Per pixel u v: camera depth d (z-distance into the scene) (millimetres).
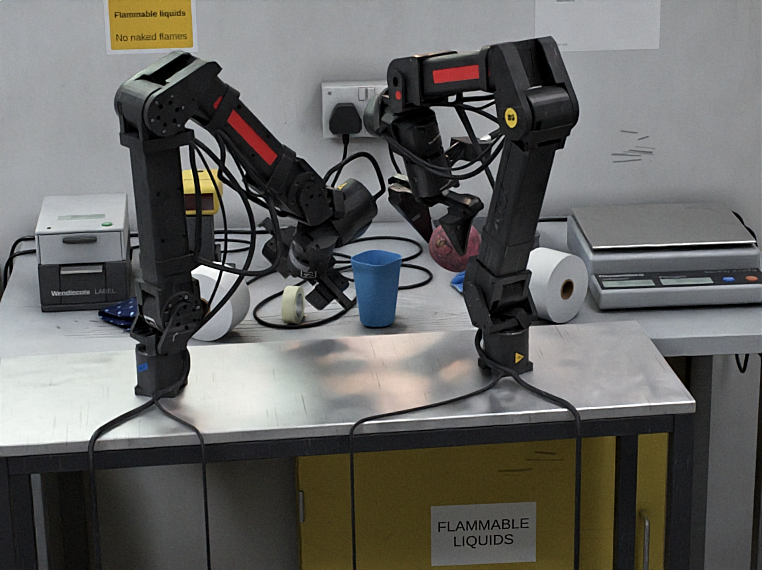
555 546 2854
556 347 2527
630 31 3124
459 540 2840
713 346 2656
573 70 3140
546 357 2493
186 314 2359
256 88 3115
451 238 2543
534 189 2333
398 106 2478
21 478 2561
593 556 2864
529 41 2299
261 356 2515
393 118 2496
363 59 3111
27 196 3150
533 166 2307
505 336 2413
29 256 3050
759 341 2658
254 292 2862
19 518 2579
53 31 3063
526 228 2367
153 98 2249
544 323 2710
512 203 2332
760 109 3182
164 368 2372
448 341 2556
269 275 2937
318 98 3128
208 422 2306
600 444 2804
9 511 2280
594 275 2796
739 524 3435
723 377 3338
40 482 2712
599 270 2805
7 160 3128
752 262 2817
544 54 2322
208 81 2288
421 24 3098
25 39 3065
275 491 3354
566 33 3118
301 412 2330
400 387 2402
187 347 2552
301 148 3153
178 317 2353
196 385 2421
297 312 2727
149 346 2363
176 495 3344
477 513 2828
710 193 3225
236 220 3187
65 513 3255
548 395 2351
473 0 3091
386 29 3097
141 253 2362
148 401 2350
